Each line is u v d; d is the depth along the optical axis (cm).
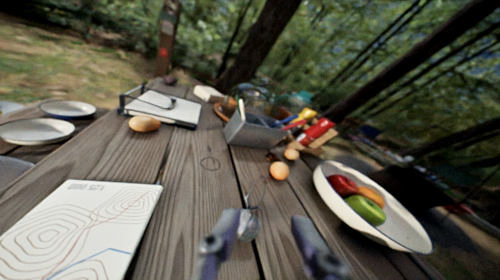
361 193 33.6
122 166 20.8
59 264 11.3
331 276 5.2
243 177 29.1
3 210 12.8
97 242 13.2
